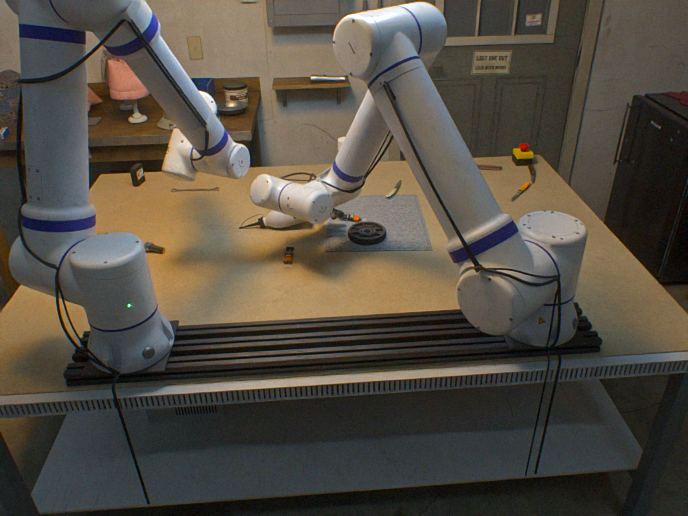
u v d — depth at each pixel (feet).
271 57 9.603
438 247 6.271
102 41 3.835
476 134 10.538
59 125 4.129
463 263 4.106
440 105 4.090
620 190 10.484
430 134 4.025
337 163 5.570
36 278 4.383
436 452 6.049
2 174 10.312
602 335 4.978
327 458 6.006
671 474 6.674
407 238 6.419
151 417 6.398
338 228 6.638
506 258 3.984
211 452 6.094
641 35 9.829
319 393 4.600
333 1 8.828
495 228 3.988
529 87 10.168
